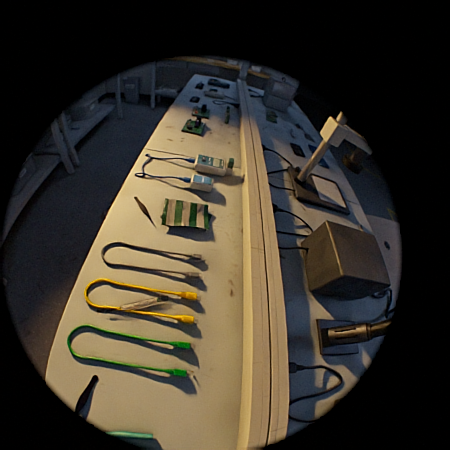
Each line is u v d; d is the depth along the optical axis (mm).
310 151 870
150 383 299
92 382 280
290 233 528
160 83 2577
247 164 595
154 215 482
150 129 2338
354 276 347
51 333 1015
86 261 388
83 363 293
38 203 1463
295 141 895
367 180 2930
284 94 1016
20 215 1370
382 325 288
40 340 976
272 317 348
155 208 494
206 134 748
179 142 680
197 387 308
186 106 882
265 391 280
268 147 790
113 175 1775
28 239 1283
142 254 420
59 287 1164
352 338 330
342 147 3495
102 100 2716
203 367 327
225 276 428
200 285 407
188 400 295
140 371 306
